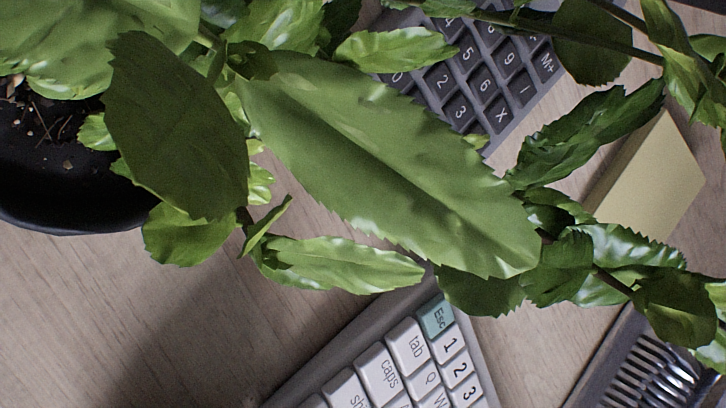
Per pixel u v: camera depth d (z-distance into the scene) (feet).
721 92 0.646
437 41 0.891
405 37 0.885
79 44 0.544
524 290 0.833
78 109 1.099
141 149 0.461
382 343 1.965
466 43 1.852
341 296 1.948
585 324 2.433
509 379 2.327
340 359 1.924
